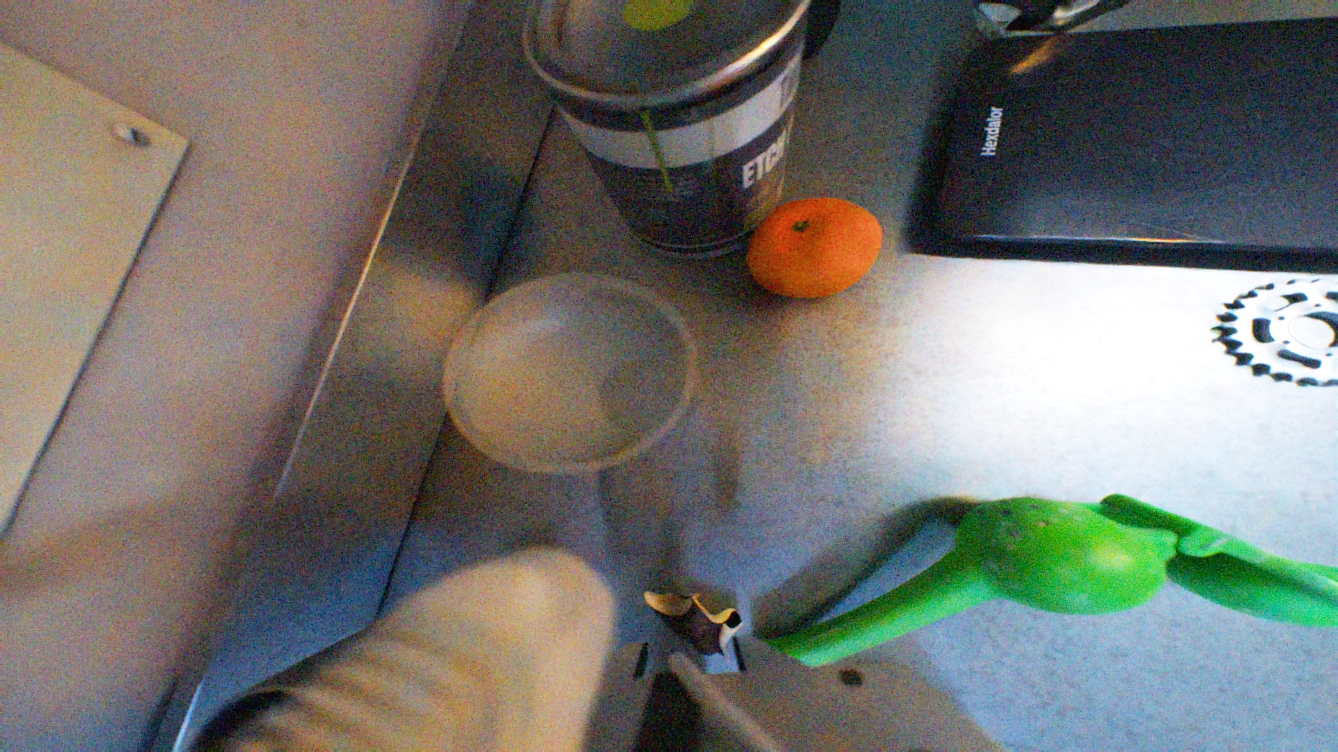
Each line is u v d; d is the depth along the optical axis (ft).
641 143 0.456
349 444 0.618
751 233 0.712
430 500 0.777
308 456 0.563
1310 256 0.571
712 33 0.393
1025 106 0.634
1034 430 0.598
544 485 0.736
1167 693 0.514
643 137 0.445
